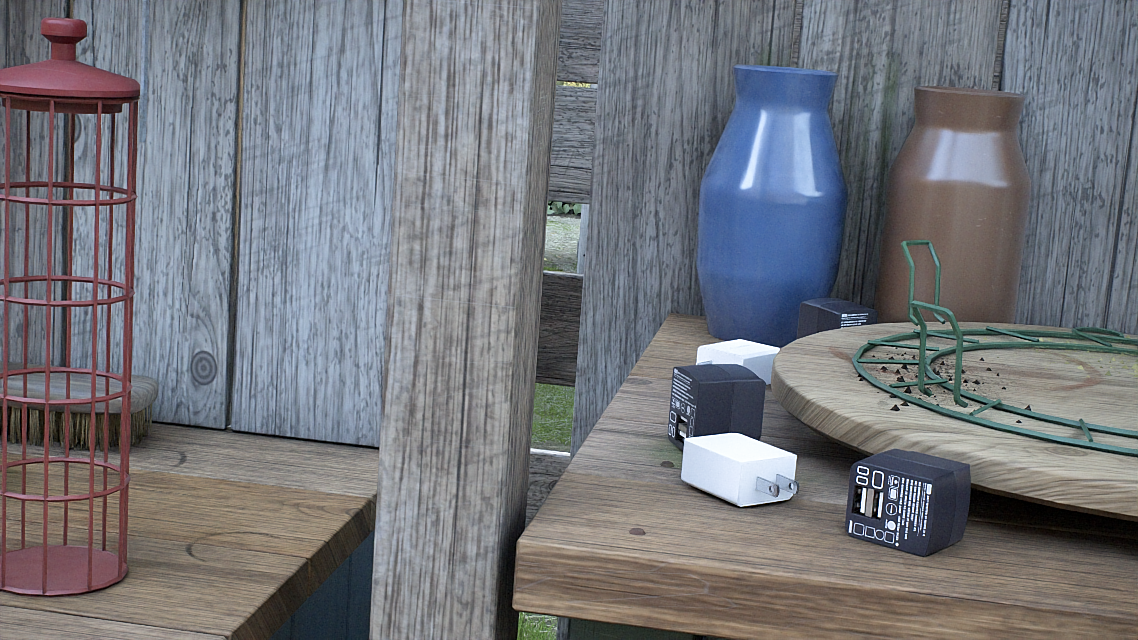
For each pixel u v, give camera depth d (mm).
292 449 1155
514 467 781
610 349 1341
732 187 1192
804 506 827
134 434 1125
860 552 762
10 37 1163
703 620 737
